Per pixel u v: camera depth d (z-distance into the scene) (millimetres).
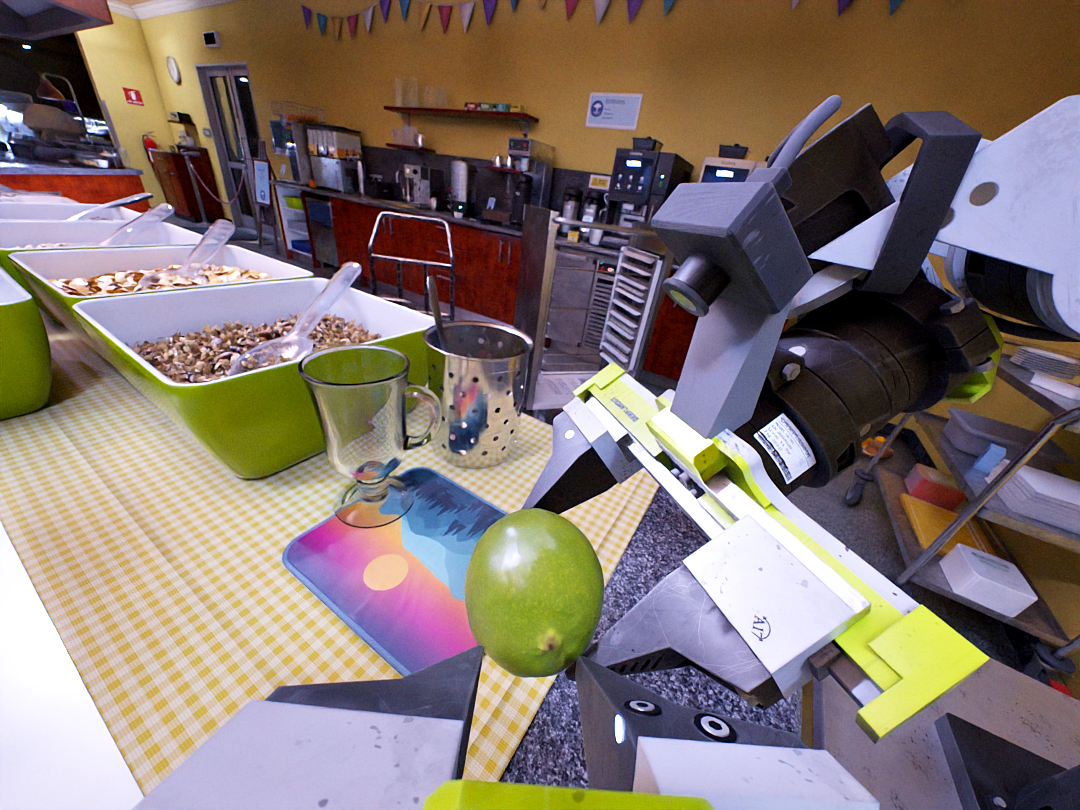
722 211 94
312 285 541
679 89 2604
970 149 103
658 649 118
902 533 1448
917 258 118
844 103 2219
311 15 3959
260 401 302
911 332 136
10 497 299
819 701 318
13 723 186
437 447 414
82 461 343
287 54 4344
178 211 6293
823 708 310
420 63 3529
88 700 199
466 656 108
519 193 3044
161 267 586
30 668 207
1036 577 1361
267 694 215
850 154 124
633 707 81
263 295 493
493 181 3596
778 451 137
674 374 2750
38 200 1203
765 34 2278
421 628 256
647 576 323
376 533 318
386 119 3973
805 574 106
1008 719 320
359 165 4085
